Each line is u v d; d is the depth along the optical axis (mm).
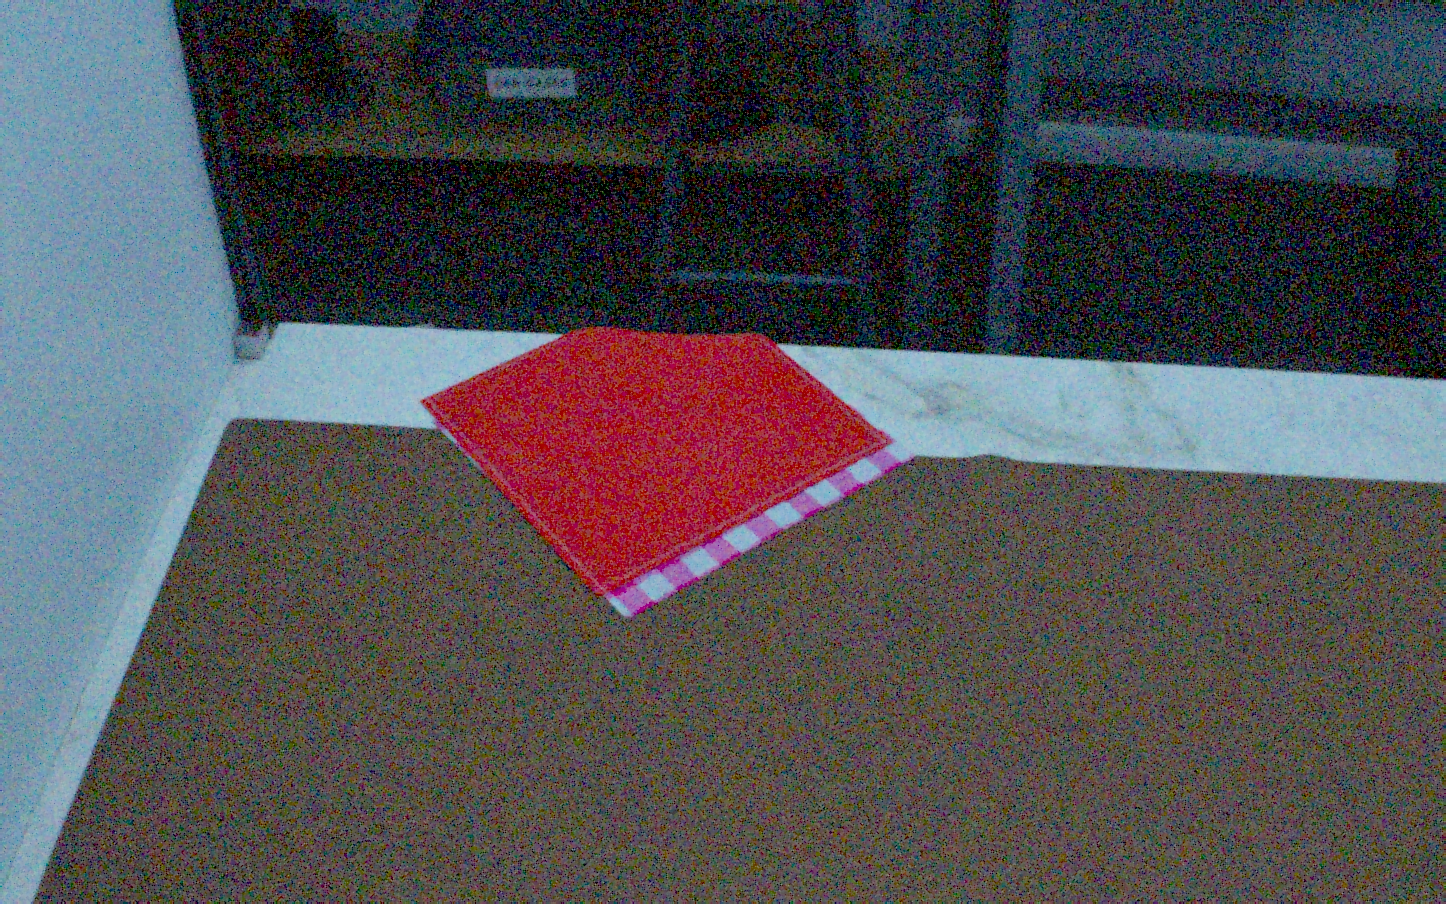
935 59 1934
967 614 949
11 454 823
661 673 922
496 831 845
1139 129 2616
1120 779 860
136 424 978
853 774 869
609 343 1131
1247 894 803
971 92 2620
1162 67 2548
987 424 1069
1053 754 874
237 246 1103
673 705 906
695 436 1062
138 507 985
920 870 823
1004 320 2168
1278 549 979
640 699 909
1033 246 2499
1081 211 2565
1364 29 2455
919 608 954
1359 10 2436
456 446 1062
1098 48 2542
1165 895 805
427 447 1062
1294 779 854
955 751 878
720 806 855
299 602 965
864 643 935
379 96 2457
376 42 2582
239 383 1114
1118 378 1099
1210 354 2306
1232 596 953
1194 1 2468
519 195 2624
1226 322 2358
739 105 2327
